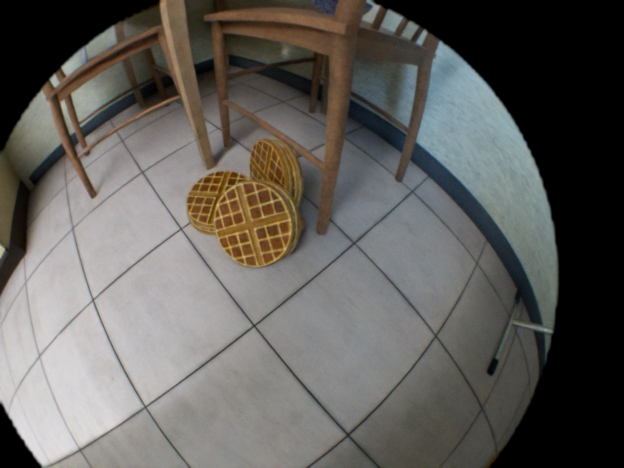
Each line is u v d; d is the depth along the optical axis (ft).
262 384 1.452
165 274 1.746
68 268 1.801
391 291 1.653
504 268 1.687
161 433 1.318
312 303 1.640
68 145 1.425
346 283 1.686
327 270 1.725
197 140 1.799
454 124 1.414
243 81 2.911
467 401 1.274
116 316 1.629
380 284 1.675
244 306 1.645
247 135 2.313
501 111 0.680
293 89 2.759
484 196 1.598
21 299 1.689
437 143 1.758
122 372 1.473
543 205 0.746
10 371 1.346
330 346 1.530
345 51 0.646
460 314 1.553
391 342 1.517
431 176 2.065
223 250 1.804
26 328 1.568
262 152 1.572
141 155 2.299
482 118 1.042
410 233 1.832
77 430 1.253
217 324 1.603
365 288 1.668
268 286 1.693
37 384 1.361
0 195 1.306
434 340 1.497
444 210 1.934
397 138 2.123
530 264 1.286
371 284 1.677
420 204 1.952
